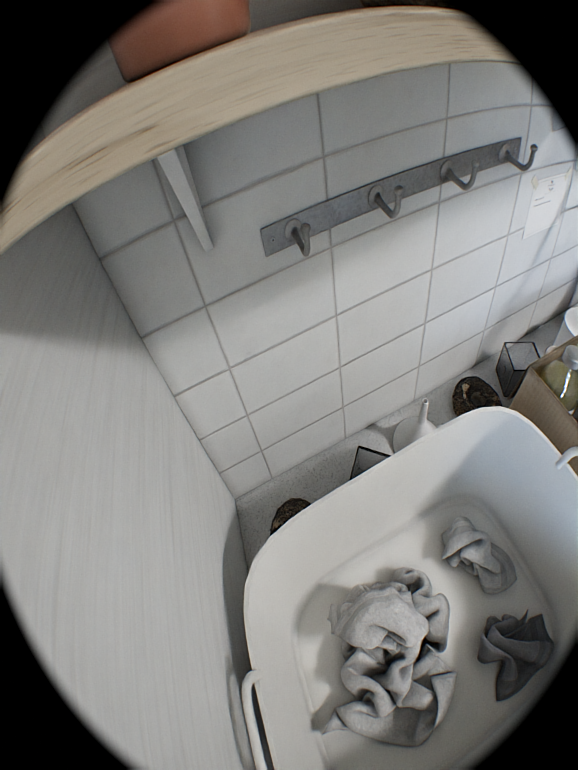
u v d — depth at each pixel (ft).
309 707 1.511
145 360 1.313
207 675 0.949
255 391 1.762
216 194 1.122
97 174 0.344
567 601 1.355
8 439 0.465
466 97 1.227
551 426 1.591
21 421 0.512
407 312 1.870
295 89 0.376
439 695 1.322
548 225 1.906
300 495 2.224
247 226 1.235
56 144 0.303
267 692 1.114
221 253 1.256
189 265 1.233
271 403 1.867
